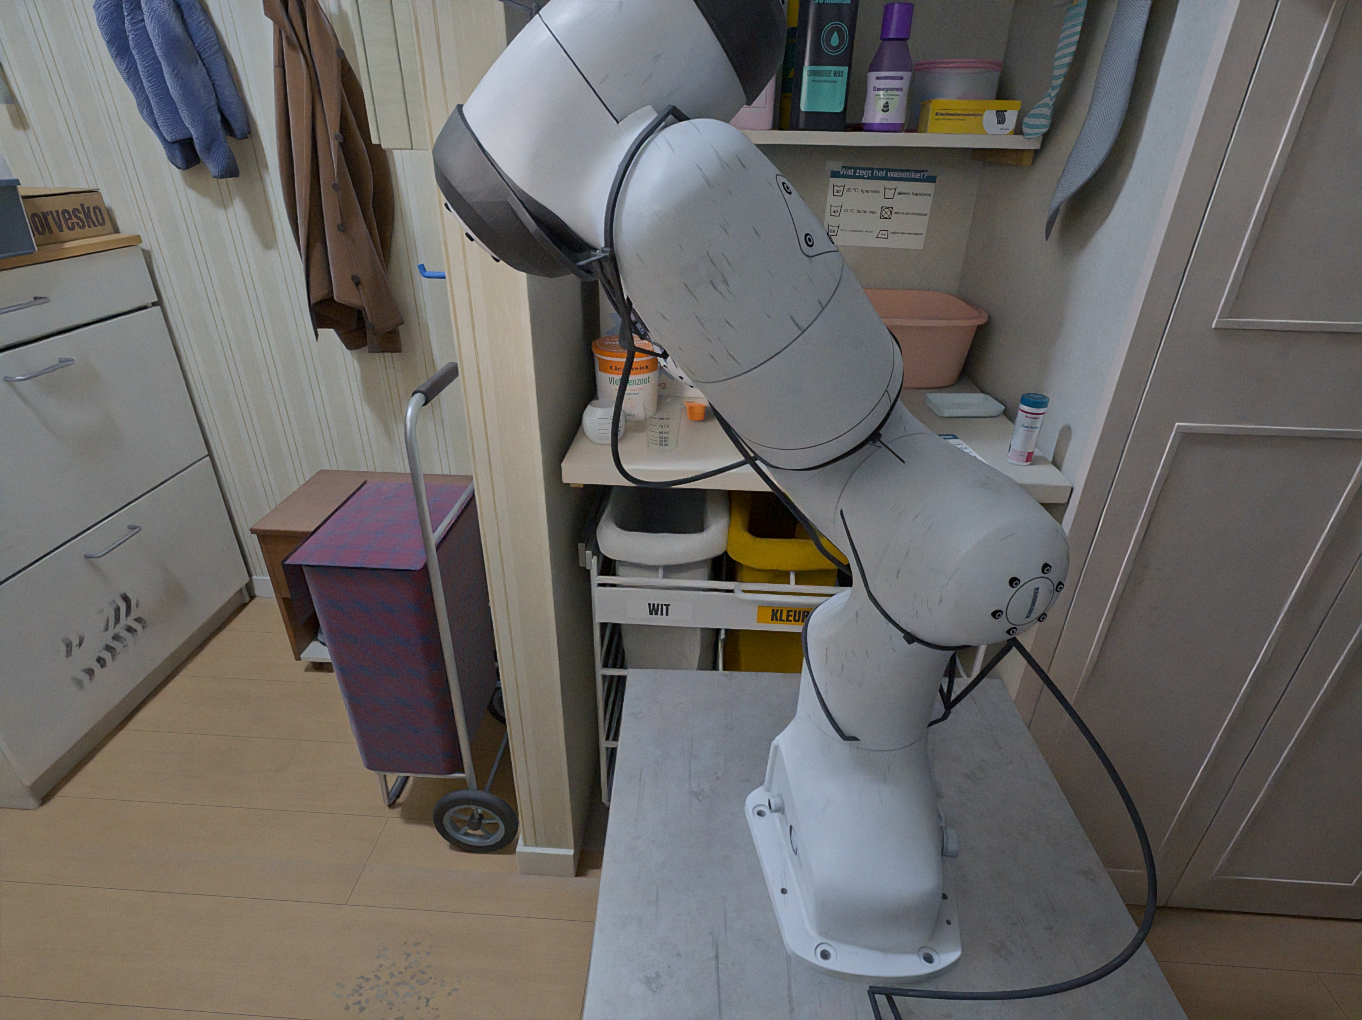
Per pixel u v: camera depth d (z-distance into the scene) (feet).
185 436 6.038
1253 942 4.219
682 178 1.056
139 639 5.639
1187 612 3.347
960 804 2.228
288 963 4.021
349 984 3.928
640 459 3.296
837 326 1.210
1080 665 3.531
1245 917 4.354
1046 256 3.581
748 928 1.869
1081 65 3.307
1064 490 3.156
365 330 5.636
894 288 4.925
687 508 5.106
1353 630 3.339
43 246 4.847
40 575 4.780
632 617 3.891
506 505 3.287
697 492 5.052
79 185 5.393
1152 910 1.406
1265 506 3.067
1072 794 3.958
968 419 3.836
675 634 4.275
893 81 3.642
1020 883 1.995
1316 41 2.289
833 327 1.205
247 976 3.956
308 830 4.782
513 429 3.102
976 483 1.393
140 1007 3.809
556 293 3.313
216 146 4.829
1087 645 3.471
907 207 4.672
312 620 6.195
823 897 1.779
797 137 3.657
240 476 6.527
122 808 4.910
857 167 4.578
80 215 5.139
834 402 1.269
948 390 4.269
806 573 3.924
